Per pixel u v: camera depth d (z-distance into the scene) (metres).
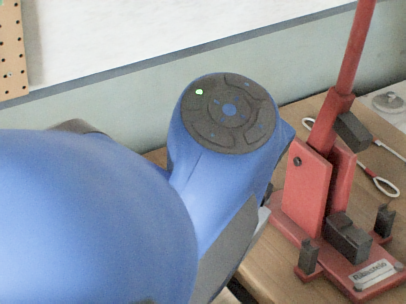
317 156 1.098
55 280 0.238
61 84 1.179
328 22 1.448
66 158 0.263
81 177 0.258
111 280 0.249
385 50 1.590
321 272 1.117
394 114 1.544
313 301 1.084
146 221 0.282
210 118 0.554
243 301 1.508
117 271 0.251
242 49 1.358
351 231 1.128
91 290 0.243
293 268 1.120
